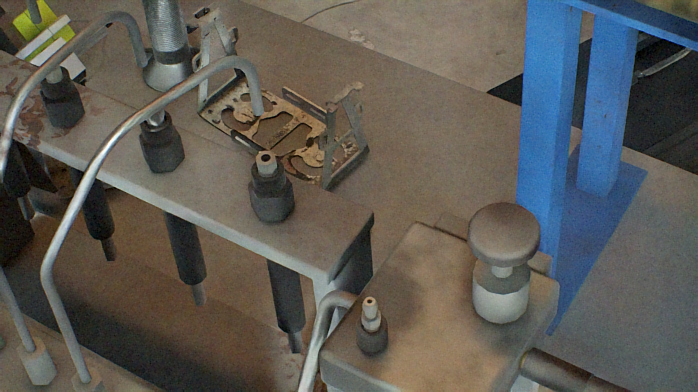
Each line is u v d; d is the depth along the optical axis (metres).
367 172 1.015
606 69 0.881
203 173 0.741
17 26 0.971
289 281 0.762
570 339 0.906
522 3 2.381
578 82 1.935
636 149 1.844
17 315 0.691
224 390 0.887
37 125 0.774
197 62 1.087
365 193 1.002
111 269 0.959
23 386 0.735
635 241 0.957
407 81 1.076
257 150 1.021
